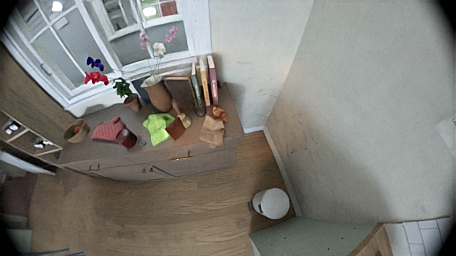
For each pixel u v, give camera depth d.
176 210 1.005
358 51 0.316
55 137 0.413
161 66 0.627
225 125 0.587
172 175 1.005
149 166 0.697
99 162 0.504
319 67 0.561
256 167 1.298
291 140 1.005
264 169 1.283
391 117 0.246
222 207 1.049
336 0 0.293
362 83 0.345
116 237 0.731
